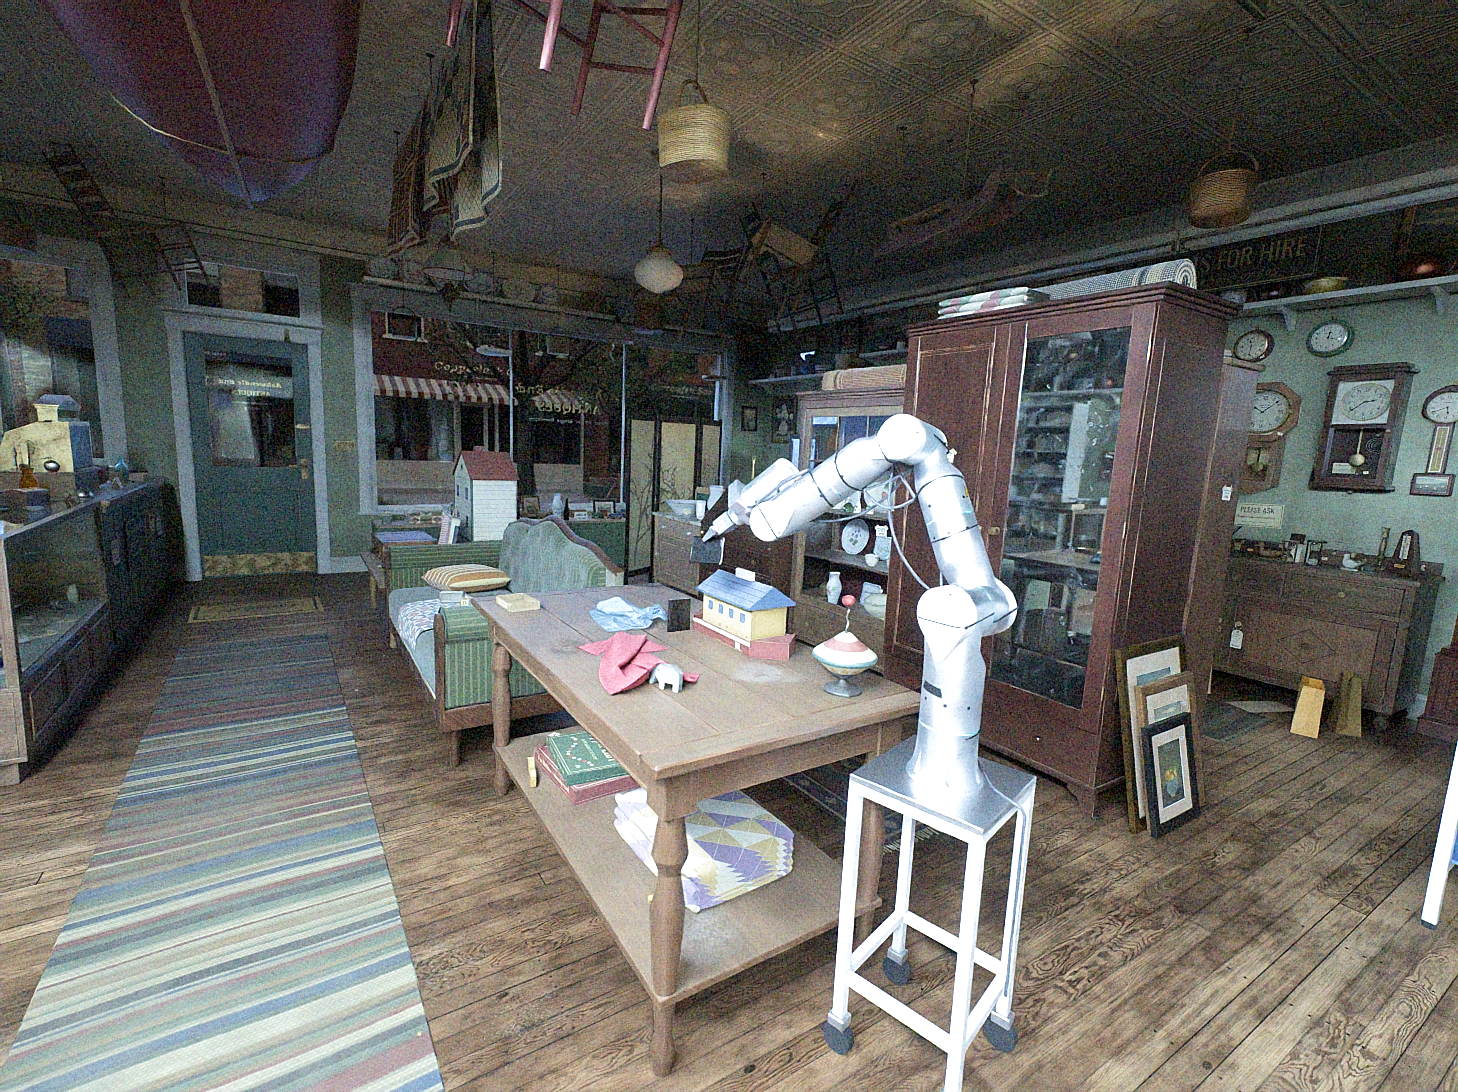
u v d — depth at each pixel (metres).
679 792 1.345
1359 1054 1.617
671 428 6.188
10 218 4.964
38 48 3.315
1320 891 2.222
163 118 2.427
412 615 3.381
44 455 3.641
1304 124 3.475
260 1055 1.475
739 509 1.804
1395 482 3.840
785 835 1.831
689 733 1.402
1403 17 2.656
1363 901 2.184
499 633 2.376
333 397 6.179
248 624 4.621
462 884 2.051
